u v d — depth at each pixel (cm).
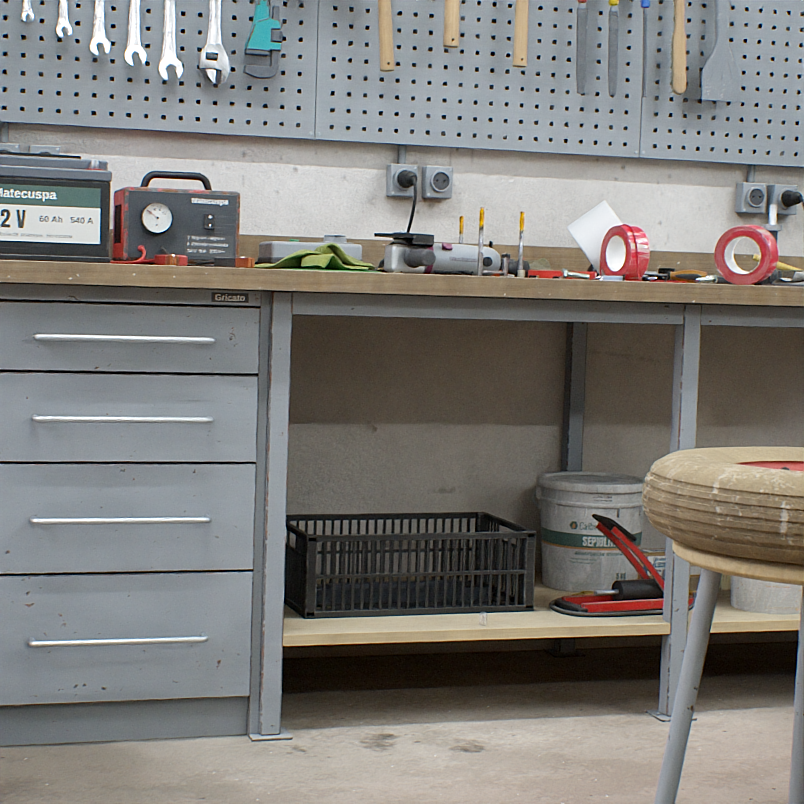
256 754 310.3
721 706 357.5
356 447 390.9
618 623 342.5
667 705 345.2
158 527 312.5
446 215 392.9
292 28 374.5
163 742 316.2
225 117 371.8
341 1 377.2
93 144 368.7
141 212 338.9
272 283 309.1
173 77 367.9
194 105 369.7
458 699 356.3
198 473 313.9
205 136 375.5
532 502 404.4
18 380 303.3
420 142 384.9
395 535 341.3
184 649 315.6
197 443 313.4
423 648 399.2
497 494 401.7
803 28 410.3
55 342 304.7
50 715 312.4
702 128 404.5
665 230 408.9
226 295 313.0
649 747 323.6
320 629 327.2
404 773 301.3
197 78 369.4
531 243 399.4
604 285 327.8
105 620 311.0
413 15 382.2
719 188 412.2
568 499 374.7
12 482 304.3
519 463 402.7
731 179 412.9
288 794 286.8
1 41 357.1
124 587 311.5
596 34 395.1
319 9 375.9
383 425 392.3
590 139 396.6
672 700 345.3
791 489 159.2
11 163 302.4
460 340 396.1
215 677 317.7
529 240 399.2
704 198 411.2
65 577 308.3
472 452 399.1
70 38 361.1
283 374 317.1
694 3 401.5
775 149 410.5
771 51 408.2
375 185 387.5
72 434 306.7
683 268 406.6
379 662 388.5
